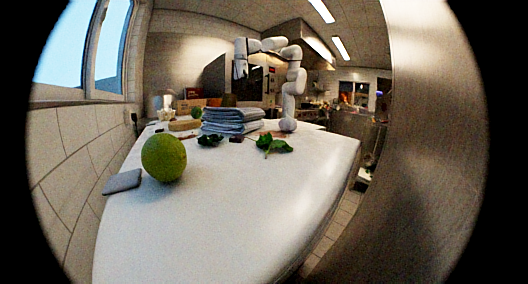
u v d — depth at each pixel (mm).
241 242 76
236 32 1564
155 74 1068
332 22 1167
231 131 347
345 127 2951
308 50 2345
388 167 166
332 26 1269
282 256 66
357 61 2302
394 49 144
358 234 171
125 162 160
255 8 1129
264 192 133
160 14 775
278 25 1539
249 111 342
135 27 447
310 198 121
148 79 1028
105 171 202
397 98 166
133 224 65
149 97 852
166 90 951
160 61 1053
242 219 97
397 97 166
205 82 1441
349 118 2816
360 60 2176
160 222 78
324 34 1579
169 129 391
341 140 326
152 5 587
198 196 119
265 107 1522
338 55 2325
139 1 323
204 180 148
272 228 89
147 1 387
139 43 591
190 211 99
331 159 210
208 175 159
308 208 108
